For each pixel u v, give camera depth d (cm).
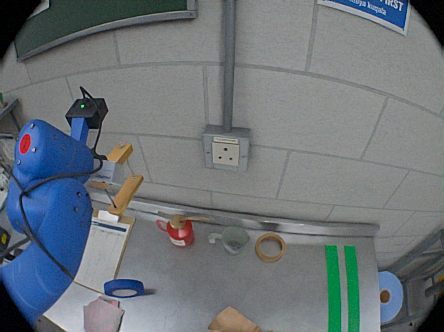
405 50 28.5
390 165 50.5
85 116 29.9
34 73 44.2
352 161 52.5
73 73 44.6
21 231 18.2
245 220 73.0
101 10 31.6
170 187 72.3
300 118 46.9
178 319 54.3
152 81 45.5
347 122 44.9
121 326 50.3
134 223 76.9
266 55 38.1
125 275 62.8
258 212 74.8
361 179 56.4
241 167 54.3
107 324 48.4
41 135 19.3
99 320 48.9
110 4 30.7
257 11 31.9
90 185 81.8
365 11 26.0
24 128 19.1
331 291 59.0
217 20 34.2
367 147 48.3
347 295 57.2
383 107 39.6
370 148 48.3
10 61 39.7
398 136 43.6
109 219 76.3
